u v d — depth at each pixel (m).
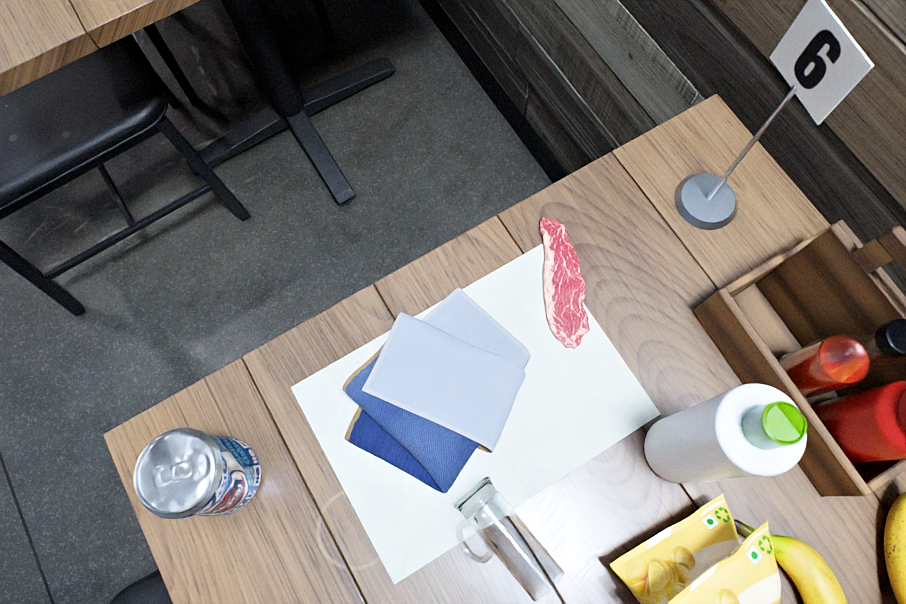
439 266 0.653
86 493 1.304
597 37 1.019
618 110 1.081
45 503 1.299
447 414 0.576
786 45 0.475
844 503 0.575
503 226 0.667
